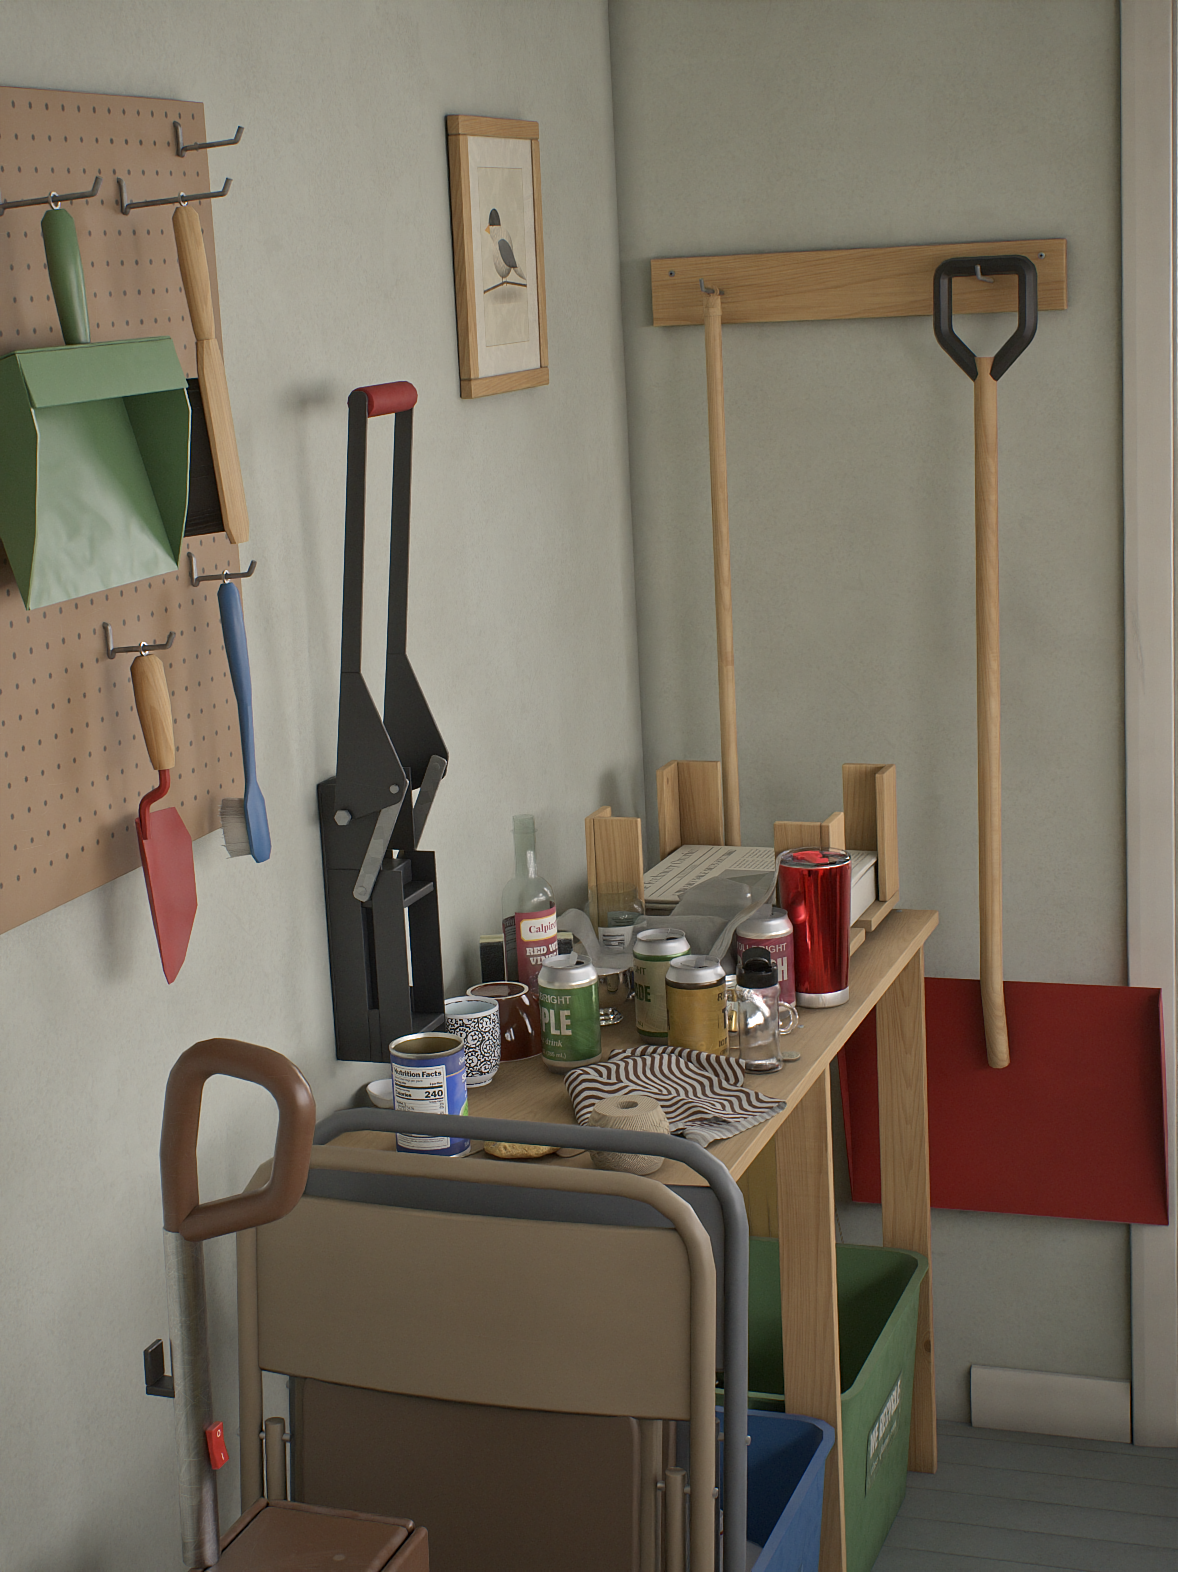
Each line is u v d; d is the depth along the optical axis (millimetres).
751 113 3432
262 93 2508
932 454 3446
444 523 2961
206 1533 2029
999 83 3320
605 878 3166
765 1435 3030
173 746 2202
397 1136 2578
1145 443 3338
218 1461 2015
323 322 2647
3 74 2076
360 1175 2397
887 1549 3370
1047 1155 3556
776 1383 3579
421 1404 2296
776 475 3522
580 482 3399
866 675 3538
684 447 3557
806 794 3602
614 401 3523
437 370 2933
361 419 2535
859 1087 3616
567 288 3337
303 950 2630
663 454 3569
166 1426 2375
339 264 2681
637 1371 2229
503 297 3084
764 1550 2718
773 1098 2672
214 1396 2464
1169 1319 3574
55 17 2149
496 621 3122
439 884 2967
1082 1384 3636
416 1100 2549
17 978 2119
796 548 3534
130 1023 2297
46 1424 2177
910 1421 3561
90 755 2179
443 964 2983
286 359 2568
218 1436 2017
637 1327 2223
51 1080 2173
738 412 3522
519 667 3198
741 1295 2304
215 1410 2467
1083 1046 3479
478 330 3012
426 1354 2275
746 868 3325
